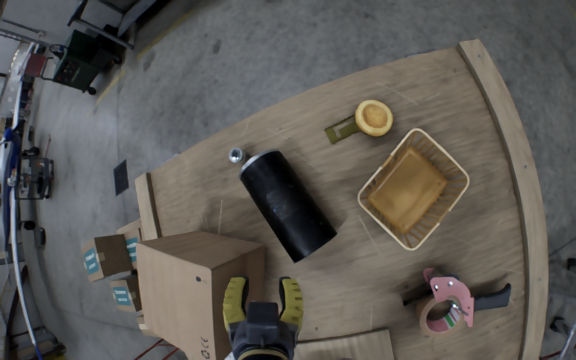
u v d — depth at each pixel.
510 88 0.846
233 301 0.196
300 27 1.237
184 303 0.334
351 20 1.137
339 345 0.444
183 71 1.533
